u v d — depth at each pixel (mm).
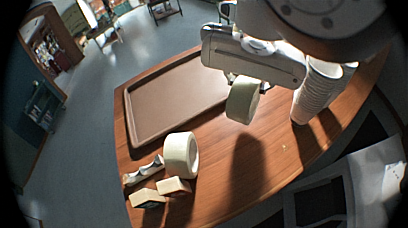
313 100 257
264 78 258
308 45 64
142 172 344
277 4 56
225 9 203
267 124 391
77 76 3137
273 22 74
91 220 1032
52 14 1948
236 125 406
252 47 218
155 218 298
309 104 271
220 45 231
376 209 163
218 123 420
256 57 213
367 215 172
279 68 230
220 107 448
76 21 5271
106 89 2244
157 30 3261
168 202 319
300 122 341
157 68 625
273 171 320
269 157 341
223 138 392
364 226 157
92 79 2656
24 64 1108
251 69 252
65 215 1031
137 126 460
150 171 356
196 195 321
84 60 3769
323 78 205
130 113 494
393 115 959
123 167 388
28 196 1130
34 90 1550
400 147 207
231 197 306
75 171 1418
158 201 285
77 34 5797
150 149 409
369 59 446
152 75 579
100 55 3414
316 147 325
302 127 365
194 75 545
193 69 566
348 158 295
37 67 1538
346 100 375
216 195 315
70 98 2530
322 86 217
